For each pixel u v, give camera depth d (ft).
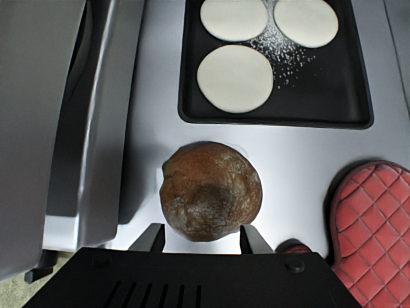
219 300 0.184
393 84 0.897
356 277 0.669
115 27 0.645
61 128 0.561
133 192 0.823
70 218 0.516
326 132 0.857
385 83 0.898
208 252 0.780
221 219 0.622
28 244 0.336
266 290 0.195
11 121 0.302
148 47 0.940
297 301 0.179
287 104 0.876
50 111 0.389
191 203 0.626
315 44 0.893
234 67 0.867
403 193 0.718
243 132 0.861
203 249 0.782
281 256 0.250
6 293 0.680
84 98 0.576
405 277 0.664
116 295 0.184
